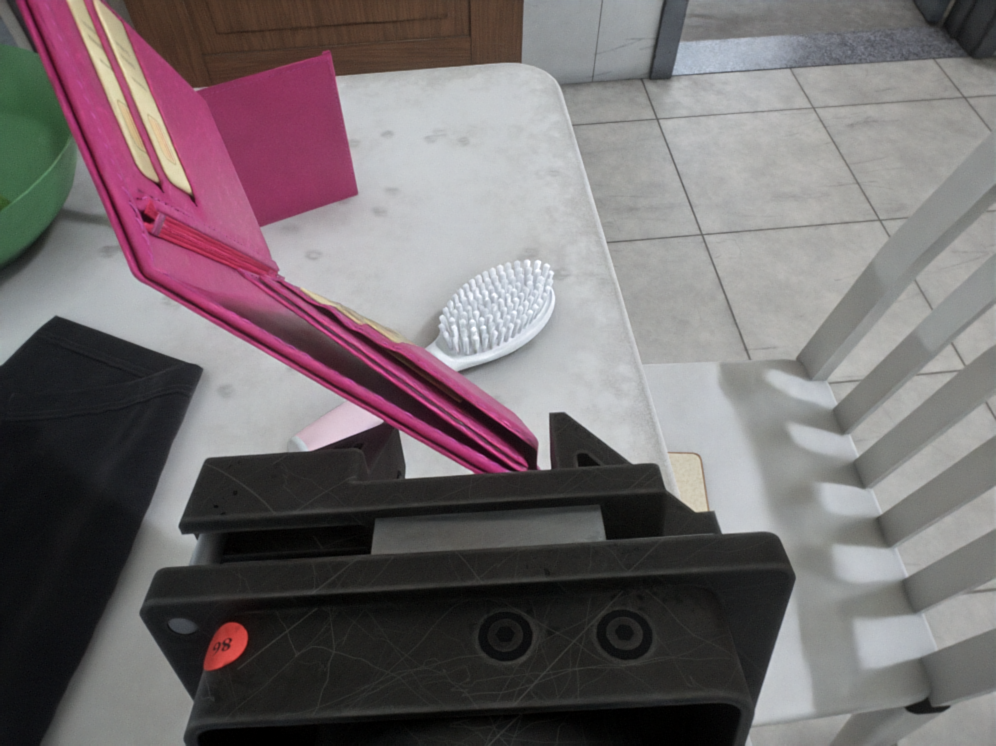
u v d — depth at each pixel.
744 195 1.632
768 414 0.798
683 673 0.104
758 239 1.554
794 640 0.661
